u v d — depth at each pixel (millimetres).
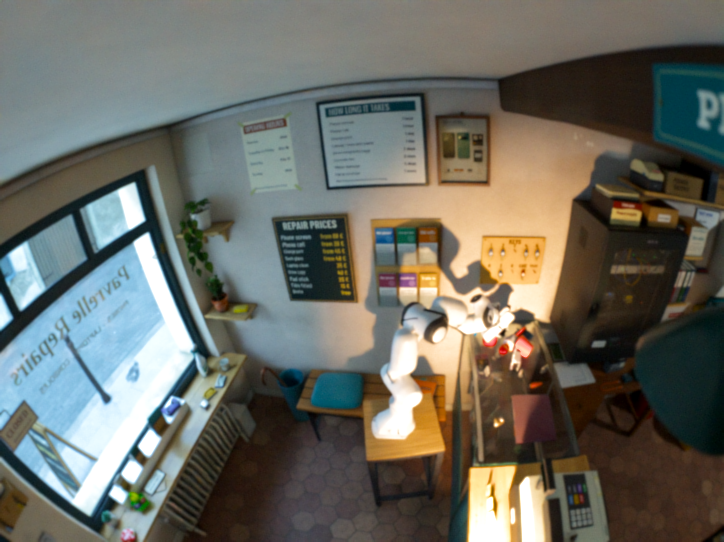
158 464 1394
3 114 169
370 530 1578
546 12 261
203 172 1768
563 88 618
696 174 991
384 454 1387
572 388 1544
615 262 1256
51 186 889
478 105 1345
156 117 1025
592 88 475
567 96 607
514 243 1640
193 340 2145
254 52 468
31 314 857
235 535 1513
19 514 390
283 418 2486
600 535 562
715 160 179
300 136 1579
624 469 1465
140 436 1478
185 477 1497
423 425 1515
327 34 432
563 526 630
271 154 1651
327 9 303
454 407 2187
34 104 218
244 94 1147
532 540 625
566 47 422
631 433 1657
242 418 2228
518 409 1295
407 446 1413
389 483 1894
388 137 1498
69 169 979
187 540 1407
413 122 1439
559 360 1763
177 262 1898
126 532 914
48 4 69
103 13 130
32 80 155
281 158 1654
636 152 1222
